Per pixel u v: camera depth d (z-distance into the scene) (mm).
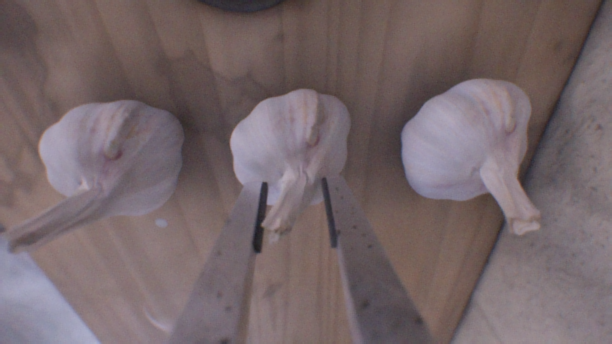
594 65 126
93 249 183
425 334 55
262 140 102
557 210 148
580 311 139
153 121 111
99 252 185
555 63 132
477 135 102
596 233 129
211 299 65
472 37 125
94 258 187
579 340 140
